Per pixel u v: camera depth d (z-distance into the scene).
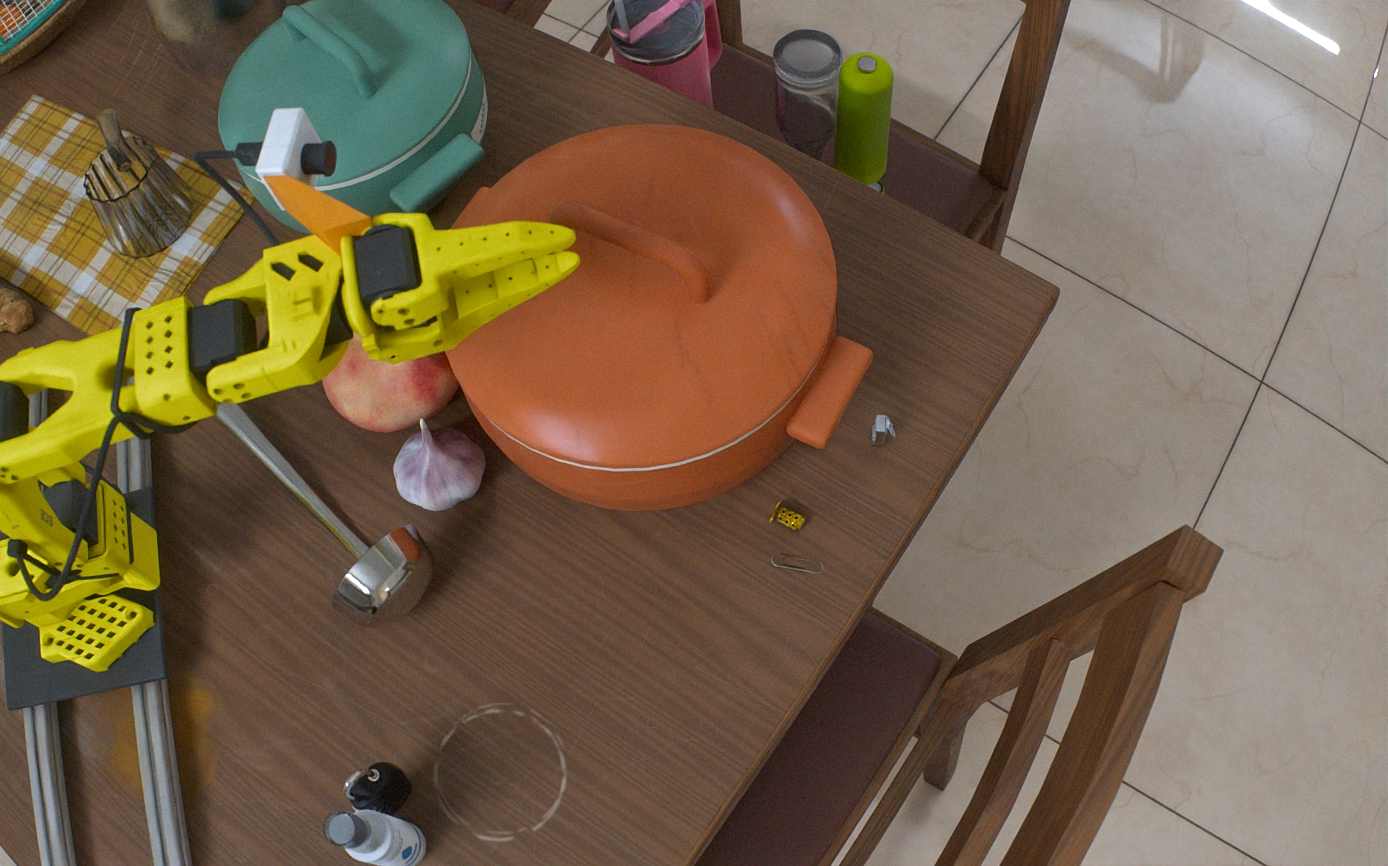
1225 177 1.720
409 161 0.783
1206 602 1.455
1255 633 1.431
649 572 0.742
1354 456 1.517
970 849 0.687
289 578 0.757
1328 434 1.534
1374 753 1.344
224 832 0.689
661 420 0.650
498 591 0.744
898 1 1.903
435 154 0.796
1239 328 1.612
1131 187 1.721
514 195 0.716
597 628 0.730
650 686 0.713
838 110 1.027
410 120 0.770
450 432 0.753
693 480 0.683
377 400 0.733
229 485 0.788
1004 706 1.426
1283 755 1.361
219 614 0.750
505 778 0.695
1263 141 1.746
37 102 0.966
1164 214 1.698
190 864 0.675
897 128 1.256
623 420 0.651
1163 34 1.847
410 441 0.751
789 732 0.971
